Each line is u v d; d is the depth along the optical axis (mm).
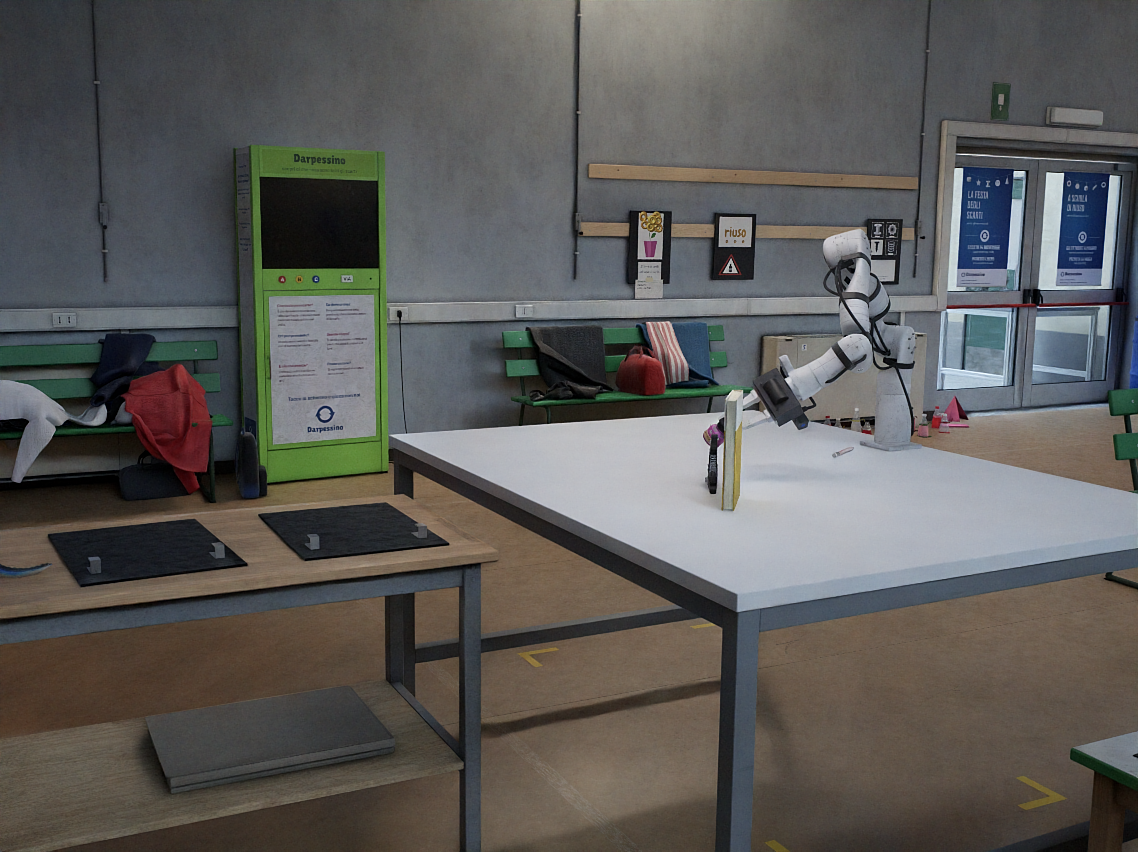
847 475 2993
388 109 7419
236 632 4402
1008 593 5004
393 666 3247
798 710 3737
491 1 7613
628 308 8304
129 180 6816
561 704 3763
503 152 7795
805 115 8800
